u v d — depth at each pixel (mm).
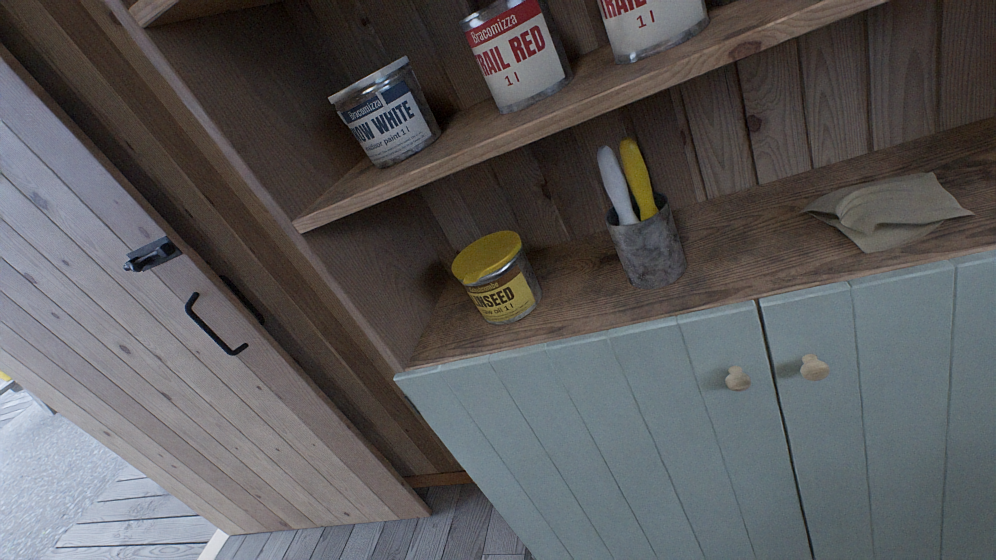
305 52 808
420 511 1527
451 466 1562
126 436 1546
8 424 4754
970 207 572
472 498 1537
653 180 851
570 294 797
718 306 629
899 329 578
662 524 942
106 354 1289
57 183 960
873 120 728
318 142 781
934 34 657
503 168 893
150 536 2147
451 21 758
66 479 3061
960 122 707
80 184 952
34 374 1410
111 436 1562
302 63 794
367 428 1521
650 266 685
